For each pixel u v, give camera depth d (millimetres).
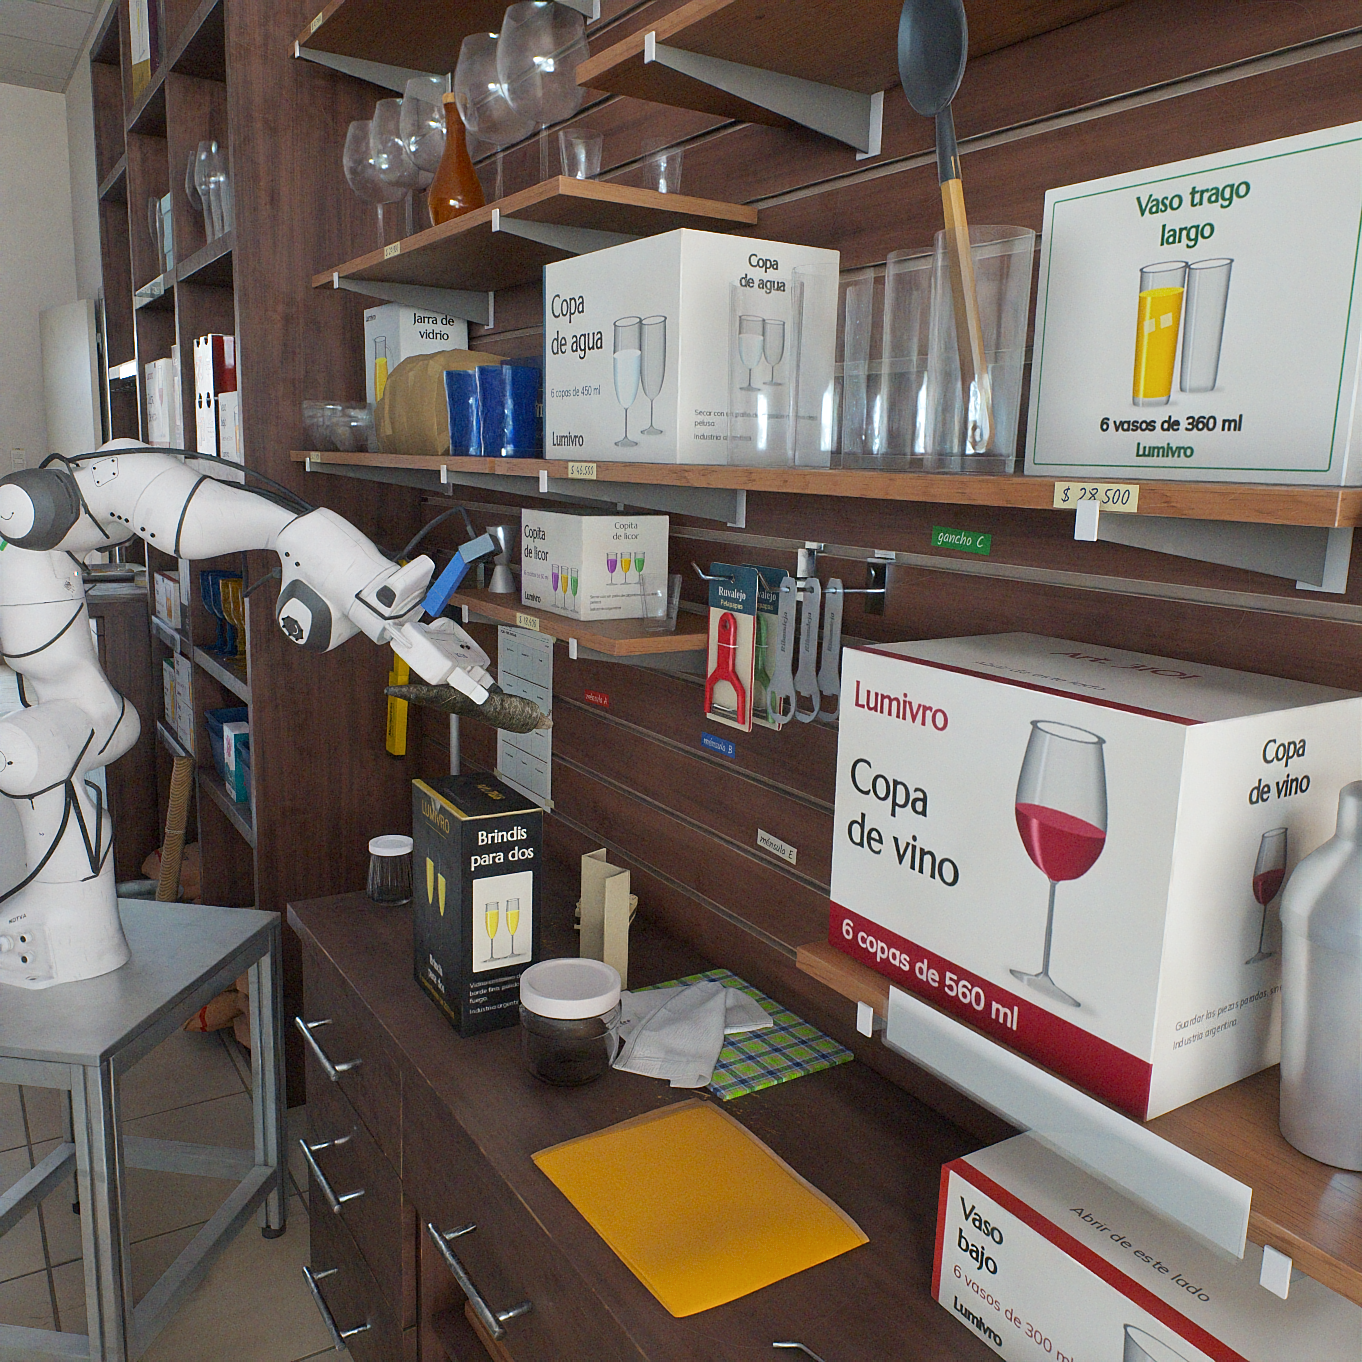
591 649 1347
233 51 1981
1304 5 800
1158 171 695
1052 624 1018
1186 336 689
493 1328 1022
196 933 1810
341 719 2287
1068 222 752
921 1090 1202
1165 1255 799
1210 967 708
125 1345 1543
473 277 1780
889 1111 1180
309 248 2102
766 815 1396
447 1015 1335
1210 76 876
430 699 1353
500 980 1309
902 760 854
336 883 2341
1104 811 706
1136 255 713
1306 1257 597
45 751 1534
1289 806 724
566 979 1215
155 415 2938
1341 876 635
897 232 1143
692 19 973
